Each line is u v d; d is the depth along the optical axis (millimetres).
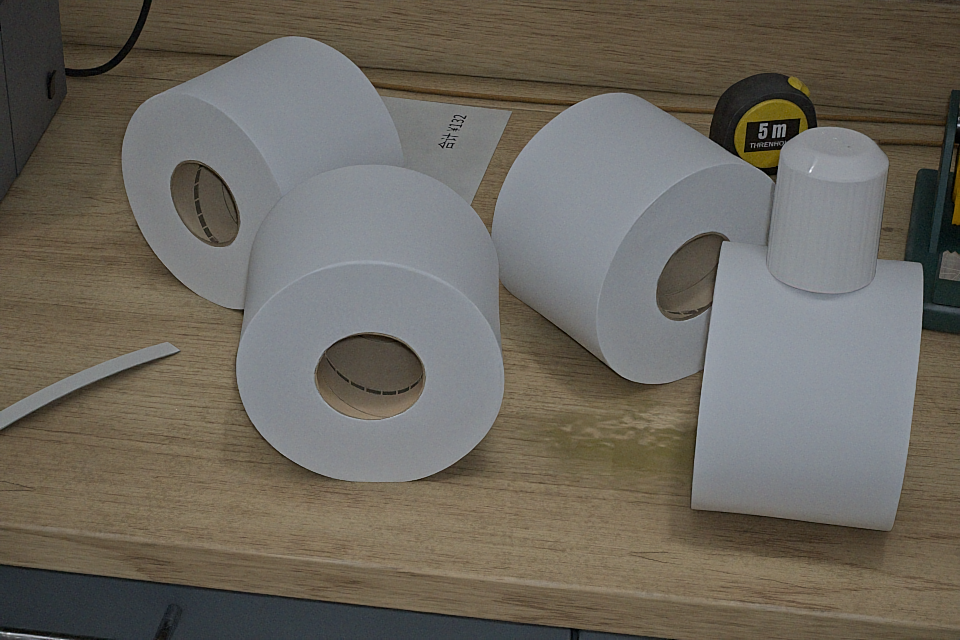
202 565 1076
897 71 1499
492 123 1484
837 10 1479
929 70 1495
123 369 1194
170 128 1222
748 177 1161
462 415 1096
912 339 1013
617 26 1510
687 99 1526
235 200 1213
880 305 1025
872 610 1038
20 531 1081
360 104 1239
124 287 1283
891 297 1028
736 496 1051
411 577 1060
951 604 1043
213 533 1078
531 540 1079
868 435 1012
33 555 1089
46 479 1113
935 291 1247
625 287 1144
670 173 1134
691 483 1125
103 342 1229
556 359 1226
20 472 1118
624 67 1528
